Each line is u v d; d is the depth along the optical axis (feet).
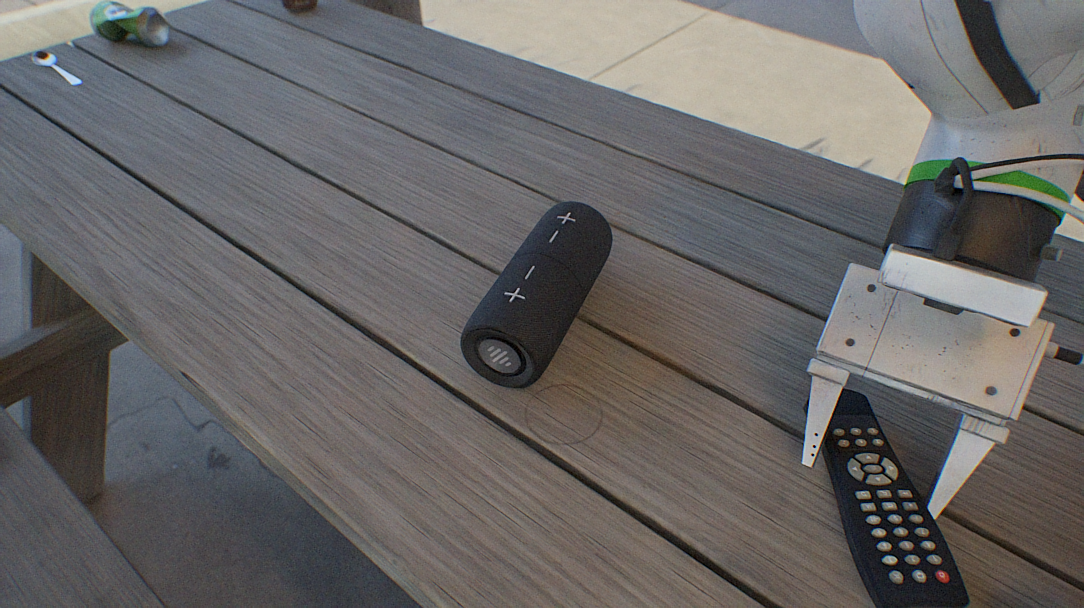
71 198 2.855
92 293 2.416
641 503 1.765
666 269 2.458
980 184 1.573
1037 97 1.474
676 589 1.599
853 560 1.639
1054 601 1.569
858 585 1.600
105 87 3.631
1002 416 1.587
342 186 2.908
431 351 2.176
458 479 1.827
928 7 1.359
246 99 3.507
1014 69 1.388
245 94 3.550
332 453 1.895
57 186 2.924
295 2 4.334
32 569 2.728
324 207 2.780
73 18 10.594
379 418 1.982
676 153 3.051
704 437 1.915
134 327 2.280
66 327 3.947
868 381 2.057
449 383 2.089
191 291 2.409
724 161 2.994
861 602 1.571
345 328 2.259
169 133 3.254
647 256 2.514
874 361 1.693
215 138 3.213
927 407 1.981
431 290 2.393
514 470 1.845
